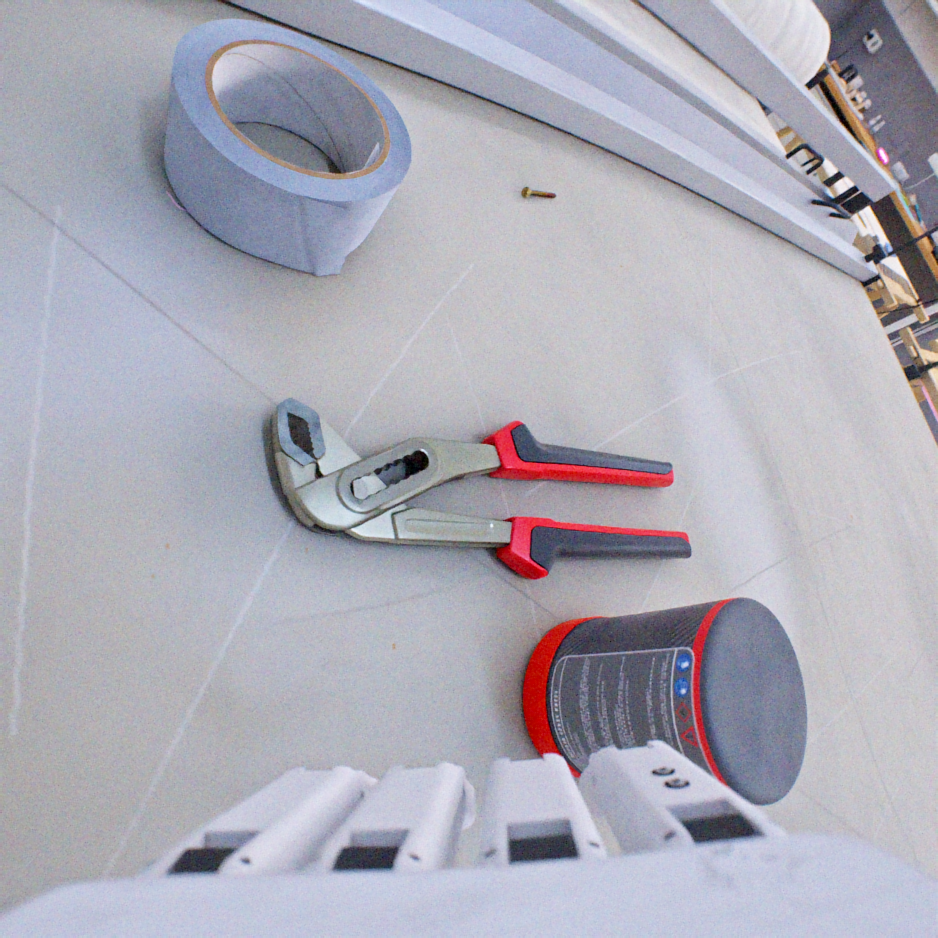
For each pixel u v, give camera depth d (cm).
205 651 16.7
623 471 29.5
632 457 30.7
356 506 20.0
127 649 15.4
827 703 37.3
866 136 306.4
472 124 36.4
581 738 19.8
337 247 22.8
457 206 32.0
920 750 43.8
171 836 14.3
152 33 23.7
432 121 33.9
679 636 17.8
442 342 27.4
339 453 20.9
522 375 29.9
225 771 15.7
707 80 85.6
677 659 17.1
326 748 17.7
